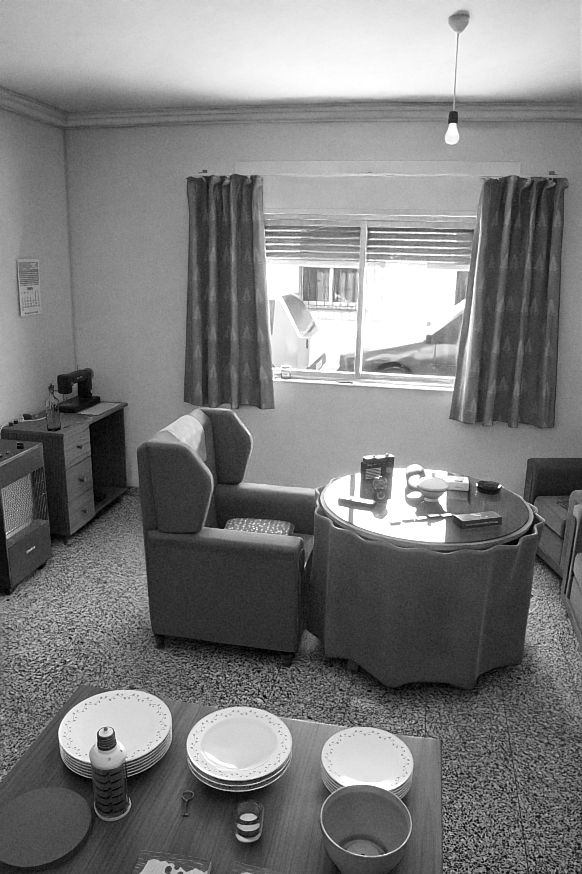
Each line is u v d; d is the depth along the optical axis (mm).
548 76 3229
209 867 1125
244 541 2836
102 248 4625
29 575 3775
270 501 3416
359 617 2780
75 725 1420
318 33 2721
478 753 2467
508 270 4079
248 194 4228
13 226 4008
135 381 4833
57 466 4006
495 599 2685
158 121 4289
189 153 4338
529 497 4073
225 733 1427
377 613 2698
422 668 2704
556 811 2189
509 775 2355
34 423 4148
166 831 1216
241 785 1272
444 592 2570
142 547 4185
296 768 1385
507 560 2603
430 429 4488
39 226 4283
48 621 3306
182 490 2830
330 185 4209
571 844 2055
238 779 1270
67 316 4723
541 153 3919
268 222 4429
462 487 3124
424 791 1326
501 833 2102
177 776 1354
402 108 3958
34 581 3708
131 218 4528
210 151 4308
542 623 3384
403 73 3294
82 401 4582
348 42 2830
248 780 1288
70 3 2394
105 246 4617
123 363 4815
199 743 1371
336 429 4621
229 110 4156
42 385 4473
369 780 1299
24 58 3093
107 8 2451
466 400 4243
